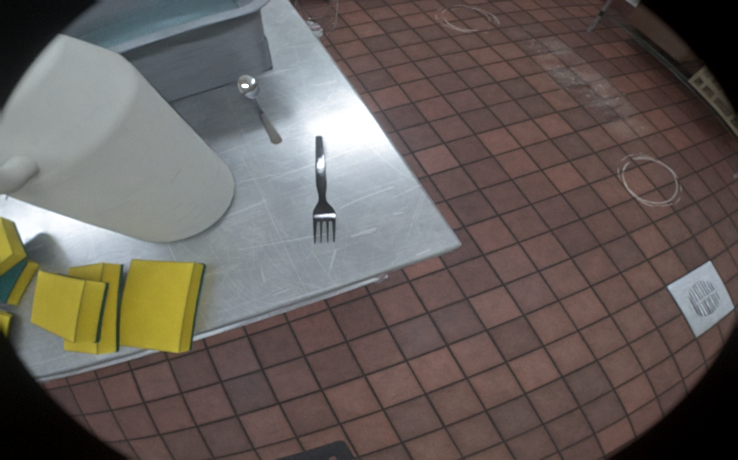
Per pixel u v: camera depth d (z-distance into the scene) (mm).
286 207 375
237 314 330
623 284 1216
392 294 1204
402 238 361
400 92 1559
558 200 1349
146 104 212
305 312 1179
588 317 1170
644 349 1119
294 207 375
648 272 1233
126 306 309
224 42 366
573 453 980
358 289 1210
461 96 1554
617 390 1065
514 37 1732
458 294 1205
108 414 1019
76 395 1037
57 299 277
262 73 452
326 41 1699
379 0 1851
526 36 1739
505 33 1744
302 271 347
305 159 398
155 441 992
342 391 1078
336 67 456
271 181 387
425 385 1087
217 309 332
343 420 1042
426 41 1705
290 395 1071
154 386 1070
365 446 1008
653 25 1413
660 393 1049
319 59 462
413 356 1123
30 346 309
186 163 272
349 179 388
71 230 363
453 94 1558
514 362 1113
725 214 1332
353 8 1816
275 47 473
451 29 1747
